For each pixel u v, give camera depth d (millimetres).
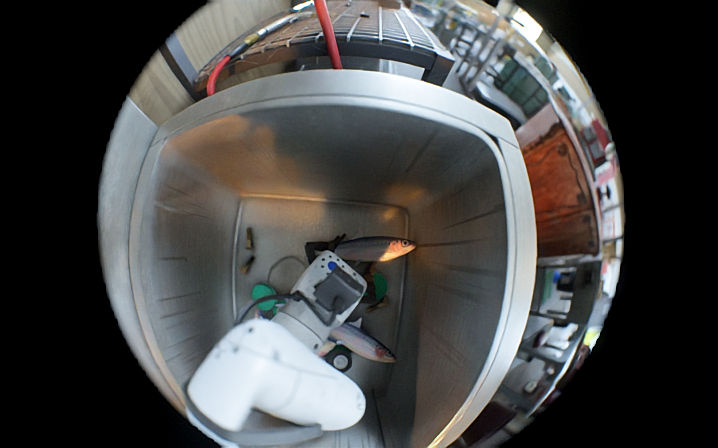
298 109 118
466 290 152
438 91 127
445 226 221
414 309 284
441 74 192
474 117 124
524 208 110
